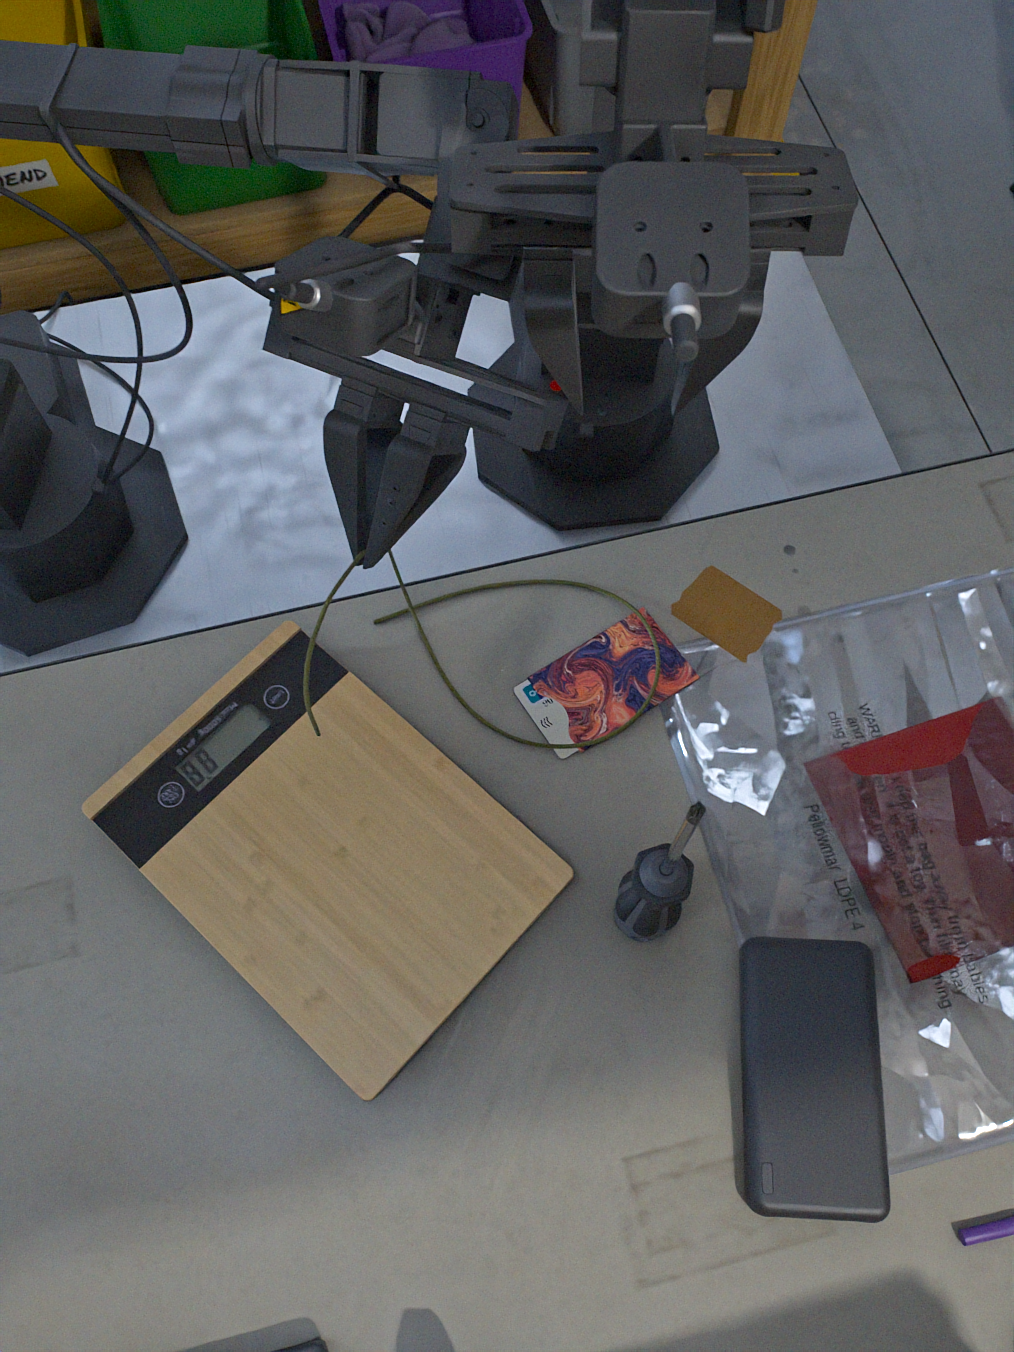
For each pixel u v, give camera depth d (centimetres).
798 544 71.2
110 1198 56.3
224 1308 54.3
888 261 197.4
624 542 71.3
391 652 68.3
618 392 87.2
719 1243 55.3
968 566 70.4
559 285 44.1
